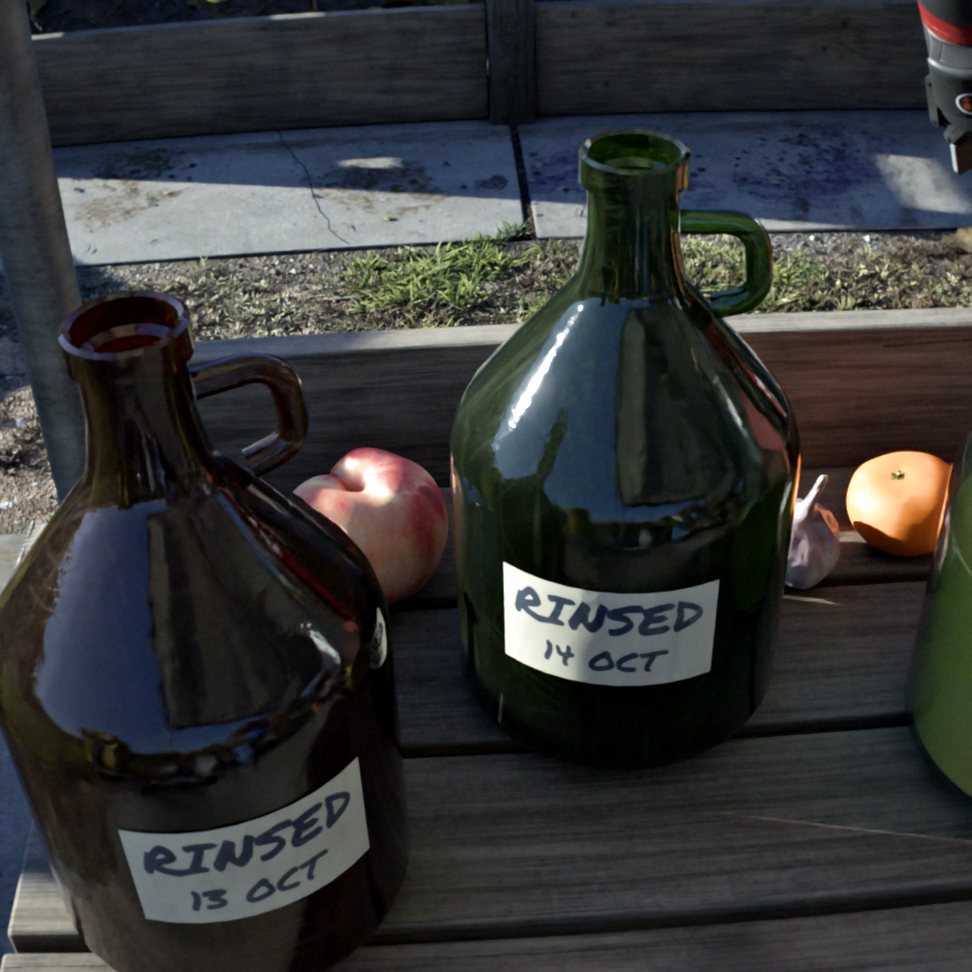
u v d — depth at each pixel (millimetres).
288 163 2744
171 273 2420
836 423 889
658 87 2853
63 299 1177
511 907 646
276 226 2527
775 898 644
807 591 813
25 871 666
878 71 2844
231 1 3242
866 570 825
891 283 2300
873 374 868
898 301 2257
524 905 647
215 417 865
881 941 622
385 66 2802
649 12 2755
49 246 1144
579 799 696
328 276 2393
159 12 3244
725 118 2865
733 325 852
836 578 826
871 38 2800
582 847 672
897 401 881
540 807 693
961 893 650
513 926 644
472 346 844
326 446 882
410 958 626
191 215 2579
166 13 3240
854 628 787
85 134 2852
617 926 648
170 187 2681
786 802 689
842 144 2748
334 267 2414
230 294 2331
